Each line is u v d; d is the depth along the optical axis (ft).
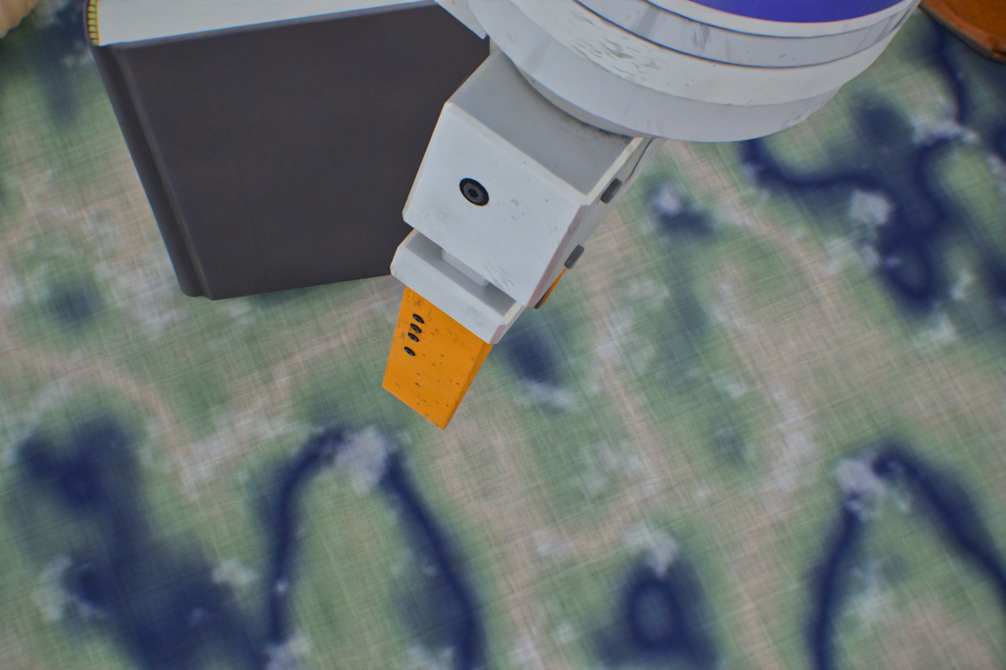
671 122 1.118
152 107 2.205
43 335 2.723
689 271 2.759
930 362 2.692
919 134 2.856
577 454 2.637
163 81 2.155
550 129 1.210
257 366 2.699
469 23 1.305
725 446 2.640
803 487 2.613
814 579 2.555
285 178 2.426
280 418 2.664
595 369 2.693
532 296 1.292
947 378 2.681
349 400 2.675
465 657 2.513
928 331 2.714
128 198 2.820
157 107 2.207
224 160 2.354
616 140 1.220
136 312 2.738
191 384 2.688
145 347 2.714
